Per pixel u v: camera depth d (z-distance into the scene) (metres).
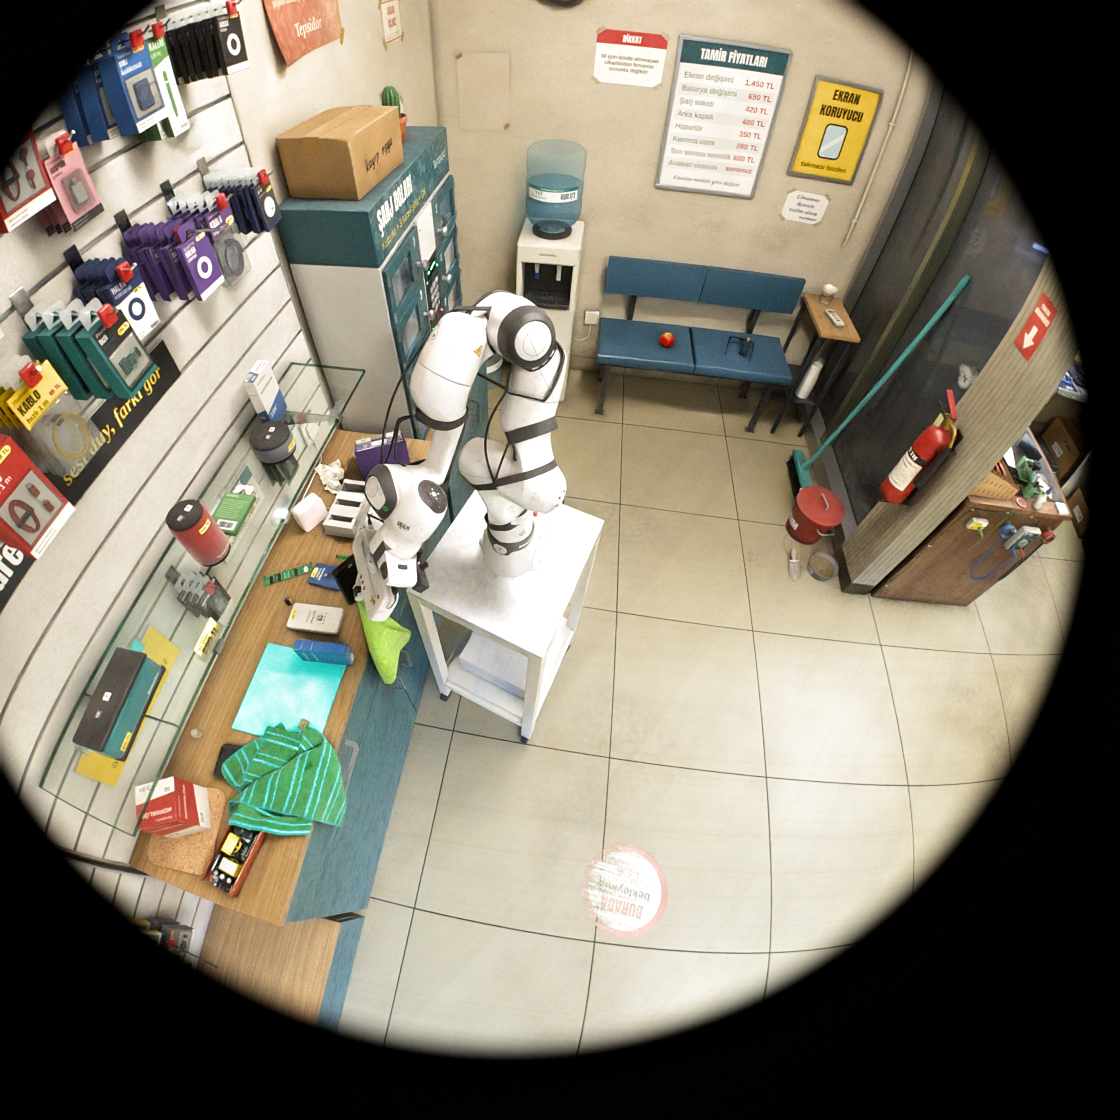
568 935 1.468
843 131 2.025
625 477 2.718
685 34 1.891
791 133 2.092
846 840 1.602
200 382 1.036
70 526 0.757
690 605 2.236
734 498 2.624
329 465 1.607
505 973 1.395
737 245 2.538
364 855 1.381
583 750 1.854
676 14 1.840
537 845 1.649
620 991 1.349
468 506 1.471
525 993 1.354
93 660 0.820
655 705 1.958
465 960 1.420
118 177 0.740
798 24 1.755
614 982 1.369
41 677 0.708
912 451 1.699
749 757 1.818
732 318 2.856
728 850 1.617
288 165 1.174
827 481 2.581
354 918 1.345
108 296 0.692
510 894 1.551
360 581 1.050
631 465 2.773
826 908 1.458
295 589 1.327
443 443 1.028
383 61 1.655
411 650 1.672
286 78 1.154
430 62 2.098
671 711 1.941
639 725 1.910
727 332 2.824
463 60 2.113
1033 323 1.260
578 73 2.084
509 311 0.864
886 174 2.115
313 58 1.245
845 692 1.960
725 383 3.191
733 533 2.482
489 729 1.906
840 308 2.530
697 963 1.390
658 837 1.656
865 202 2.235
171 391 0.956
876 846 1.574
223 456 1.146
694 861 1.601
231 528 1.006
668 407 3.077
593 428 2.962
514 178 2.489
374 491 0.972
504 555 1.269
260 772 1.014
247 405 1.213
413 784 1.778
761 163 2.209
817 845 1.602
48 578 0.720
